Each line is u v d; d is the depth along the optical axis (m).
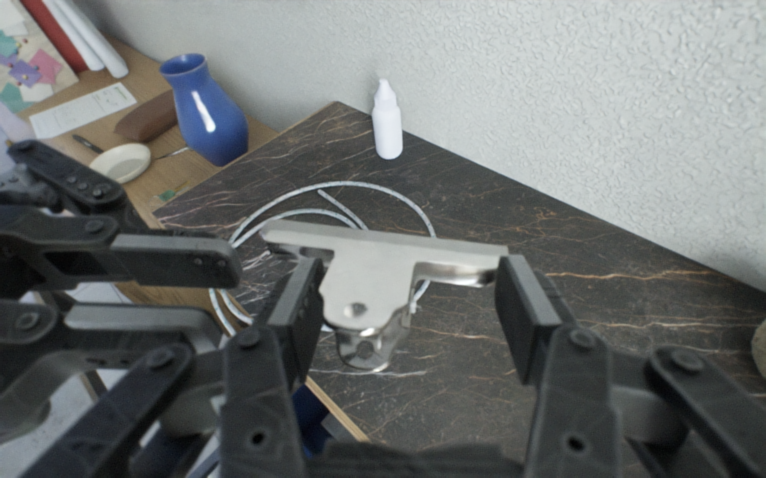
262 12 0.527
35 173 0.139
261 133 0.715
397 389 0.268
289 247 0.144
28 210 0.118
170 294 0.602
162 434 0.086
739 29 0.212
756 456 0.057
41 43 0.851
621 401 0.076
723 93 0.235
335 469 0.059
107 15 1.069
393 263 0.123
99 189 0.131
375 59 0.430
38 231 0.118
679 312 0.288
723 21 0.215
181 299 0.624
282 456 0.055
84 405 0.310
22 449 0.292
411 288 0.121
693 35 0.228
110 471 0.063
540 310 0.092
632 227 0.338
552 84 0.306
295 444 0.057
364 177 0.422
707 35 0.223
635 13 0.240
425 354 0.283
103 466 0.061
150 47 0.980
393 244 0.133
